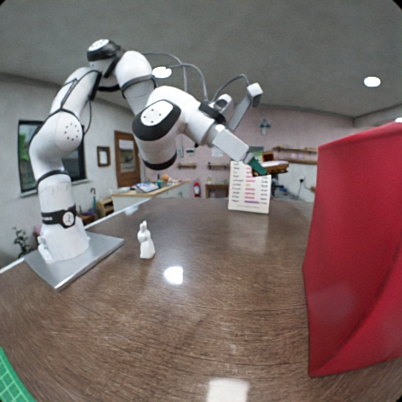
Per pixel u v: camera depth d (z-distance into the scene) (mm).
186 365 146
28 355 73
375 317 54
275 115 3605
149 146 311
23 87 966
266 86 2539
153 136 288
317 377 87
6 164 1052
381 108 1674
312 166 1216
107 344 161
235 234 552
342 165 152
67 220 352
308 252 289
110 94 2542
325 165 217
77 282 287
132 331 195
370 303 61
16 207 1262
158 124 279
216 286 309
